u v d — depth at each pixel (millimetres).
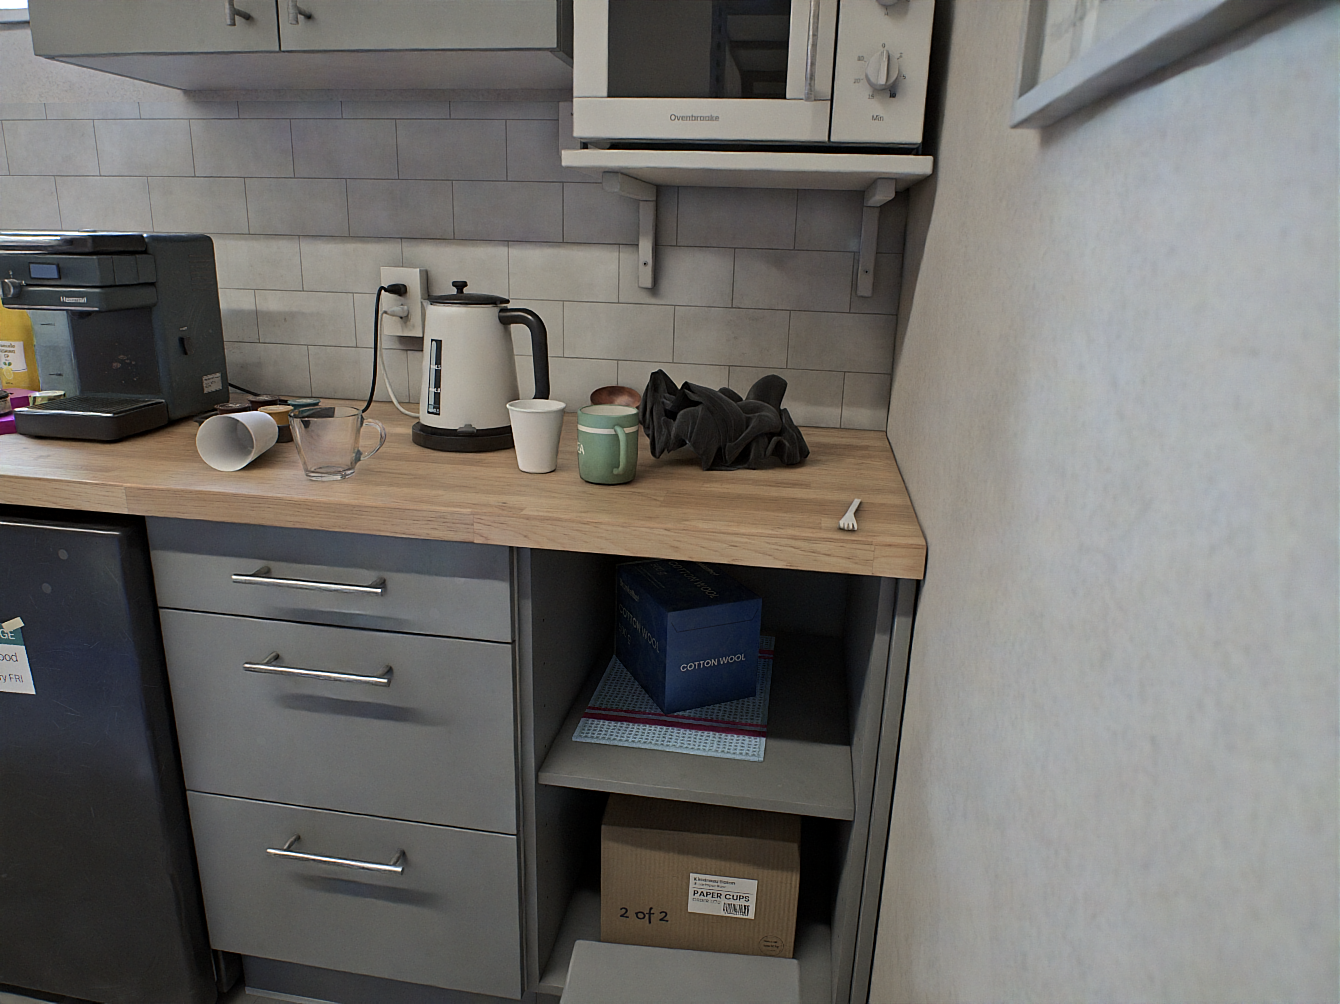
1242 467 292
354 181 1565
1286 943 245
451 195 1546
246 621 1170
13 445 1267
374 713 1179
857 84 1067
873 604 1109
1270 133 287
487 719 1154
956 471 832
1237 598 289
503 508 1043
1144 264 392
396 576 1116
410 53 1212
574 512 1037
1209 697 303
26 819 1280
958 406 846
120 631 1158
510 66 1289
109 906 1302
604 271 1541
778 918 1318
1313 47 264
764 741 1287
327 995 1424
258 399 1414
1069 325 501
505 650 1121
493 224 1548
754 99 1091
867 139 1083
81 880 1296
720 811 1343
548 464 1198
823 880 1519
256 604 1160
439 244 1573
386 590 1124
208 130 1580
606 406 1196
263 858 1280
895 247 1457
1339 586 235
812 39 1022
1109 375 429
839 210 1455
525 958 1281
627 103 1114
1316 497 248
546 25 1153
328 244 1604
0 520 1147
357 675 1119
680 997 901
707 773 1211
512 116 1493
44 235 1220
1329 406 245
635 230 1514
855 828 1137
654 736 1291
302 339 1662
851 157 1088
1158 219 379
